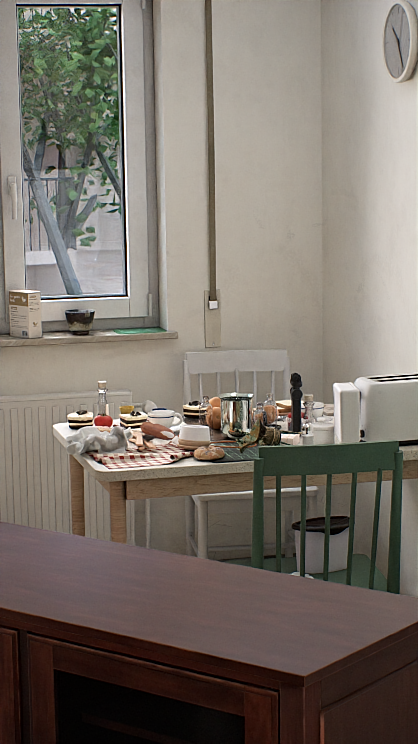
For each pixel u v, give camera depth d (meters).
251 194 6.131
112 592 3.051
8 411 5.920
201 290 6.135
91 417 5.281
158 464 4.718
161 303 6.200
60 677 3.032
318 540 4.638
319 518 4.735
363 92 5.713
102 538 6.073
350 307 5.963
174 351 6.143
